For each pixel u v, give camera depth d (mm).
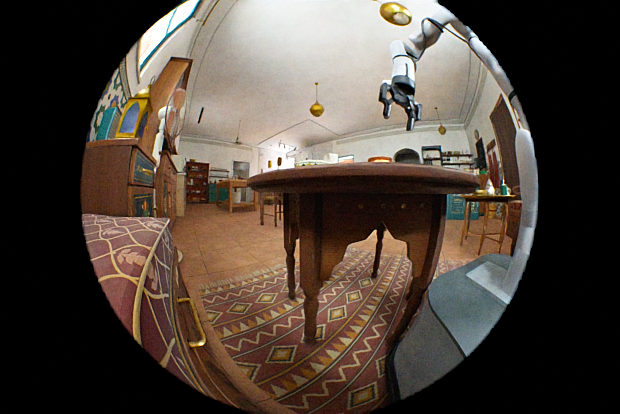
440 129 2476
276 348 260
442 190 135
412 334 144
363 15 734
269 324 378
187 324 117
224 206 4557
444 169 117
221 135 5221
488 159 1349
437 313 110
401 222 252
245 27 941
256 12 685
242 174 7645
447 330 60
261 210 2165
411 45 1003
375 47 1363
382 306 450
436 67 1192
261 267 870
